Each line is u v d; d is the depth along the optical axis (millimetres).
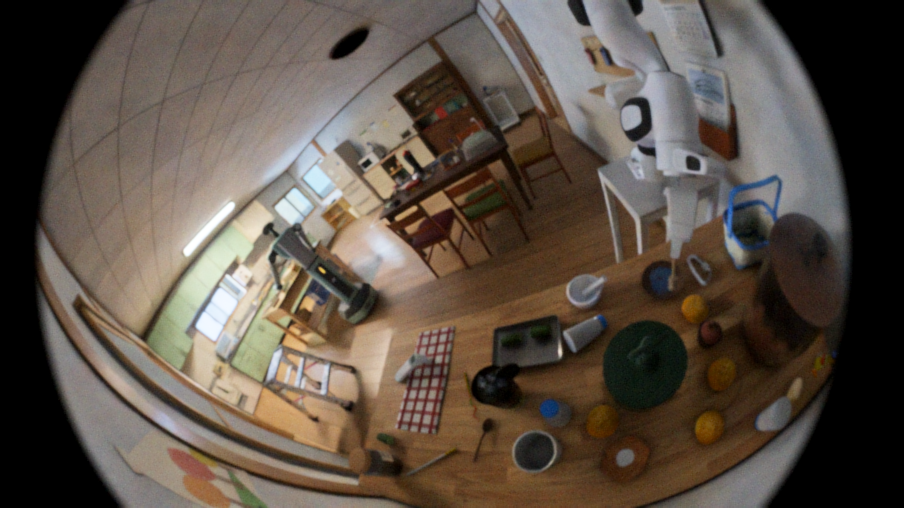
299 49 1302
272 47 1000
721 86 291
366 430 1692
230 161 2063
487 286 2073
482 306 1956
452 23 3435
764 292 169
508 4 1665
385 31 2150
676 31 314
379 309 2829
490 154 2006
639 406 292
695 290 408
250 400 3060
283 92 1822
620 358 375
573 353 544
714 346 301
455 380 697
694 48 294
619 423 361
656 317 452
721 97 320
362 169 5604
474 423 564
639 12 256
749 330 217
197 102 794
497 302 1892
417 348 879
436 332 879
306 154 5727
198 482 110
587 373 487
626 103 314
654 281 501
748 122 255
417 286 2689
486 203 2036
